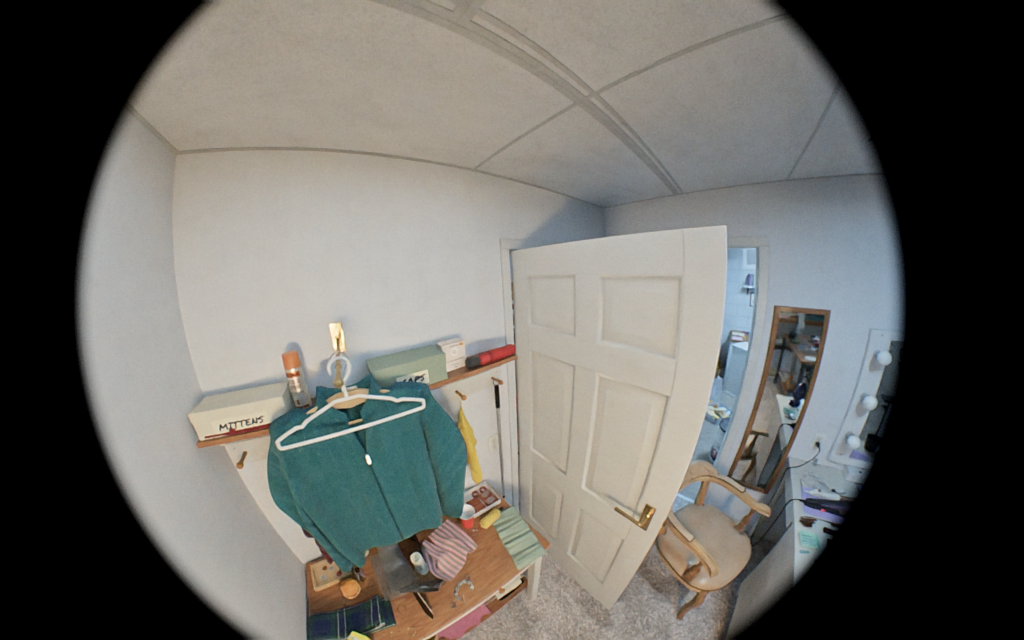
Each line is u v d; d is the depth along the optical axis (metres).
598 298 0.741
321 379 0.663
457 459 0.731
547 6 0.232
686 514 0.872
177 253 0.371
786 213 0.715
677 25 0.215
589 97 0.468
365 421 0.557
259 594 0.257
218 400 0.417
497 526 0.837
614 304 0.694
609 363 0.727
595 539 0.800
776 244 0.789
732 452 1.006
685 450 0.506
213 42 0.142
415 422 0.664
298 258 0.601
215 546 0.232
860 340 0.449
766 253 0.834
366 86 0.384
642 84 0.392
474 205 0.970
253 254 0.516
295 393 0.540
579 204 1.451
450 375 0.826
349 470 0.547
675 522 0.716
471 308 1.006
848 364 0.497
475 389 1.031
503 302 1.108
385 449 0.613
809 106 0.243
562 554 1.004
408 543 0.745
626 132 0.618
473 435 1.051
